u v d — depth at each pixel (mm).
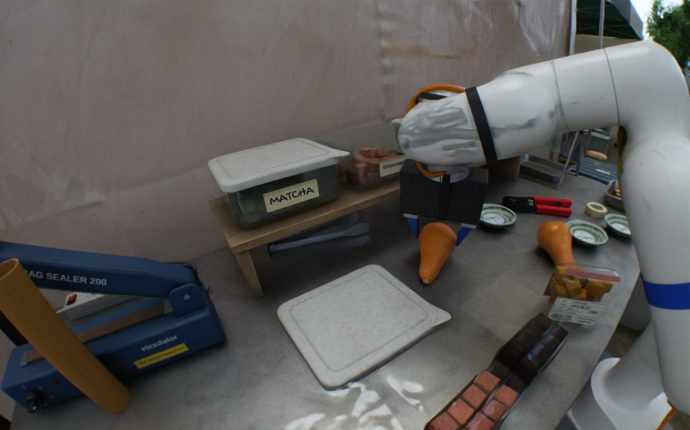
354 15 610
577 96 203
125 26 372
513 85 217
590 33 3551
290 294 452
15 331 342
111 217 510
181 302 318
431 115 273
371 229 609
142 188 530
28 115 339
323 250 554
